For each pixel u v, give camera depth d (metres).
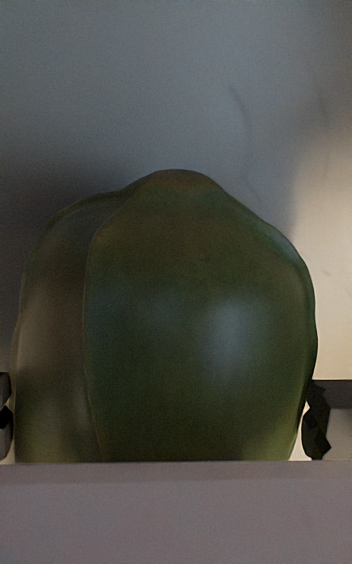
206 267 0.080
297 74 0.122
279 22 0.115
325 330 0.157
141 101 0.112
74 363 0.079
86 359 0.076
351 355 0.165
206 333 0.079
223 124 0.120
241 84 0.118
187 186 0.085
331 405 0.101
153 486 0.055
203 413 0.081
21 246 0.115
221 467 0.061
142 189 0.083
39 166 0.110
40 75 0.103
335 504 0.055
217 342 0.080
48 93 0.105
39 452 0.088
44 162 0.110
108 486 0.054
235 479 0.058
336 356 0.163
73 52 0.104
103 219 0.084
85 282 0.076
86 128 0.110
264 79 0.119
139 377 0.078
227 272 0.081
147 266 0.078
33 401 0.086
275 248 0.092
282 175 0.131
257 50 0.116
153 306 0.077
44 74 0.103
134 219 0.081
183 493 0.054
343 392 0.107
